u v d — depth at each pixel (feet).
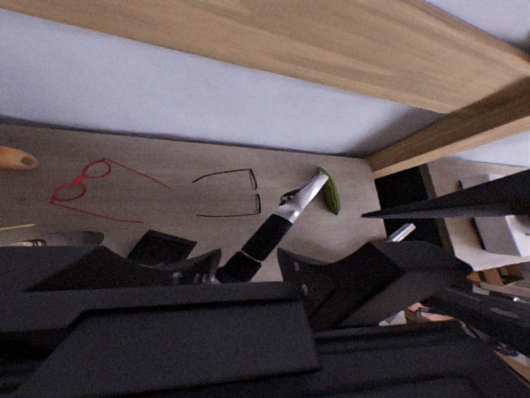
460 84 0.720
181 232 1.015
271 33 0.501
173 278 0.184
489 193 0.190
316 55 0.573
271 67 0.612
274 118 1.063
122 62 0.669
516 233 1.399
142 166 1.048
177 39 0.509
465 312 0.186
